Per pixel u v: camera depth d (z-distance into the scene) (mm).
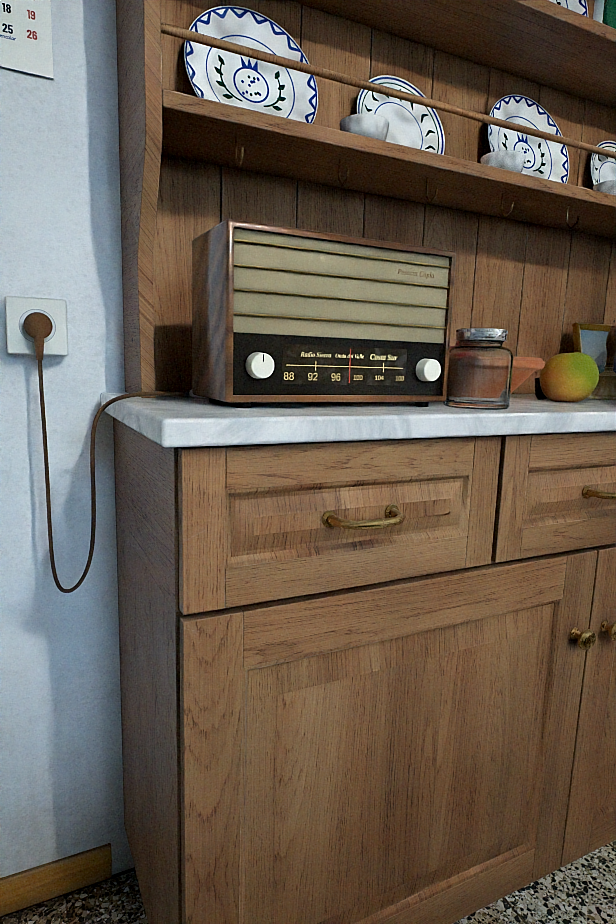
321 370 785
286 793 765
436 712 865
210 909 740
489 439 820
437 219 1226
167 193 979
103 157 940
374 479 745
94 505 859
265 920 788
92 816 1117
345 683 779
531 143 1282
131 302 918
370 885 863
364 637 779
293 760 762
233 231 698
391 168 994
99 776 1110
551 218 1291
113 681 1091
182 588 654
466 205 1208
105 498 1030
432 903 930
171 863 764
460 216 1251
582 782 1059
